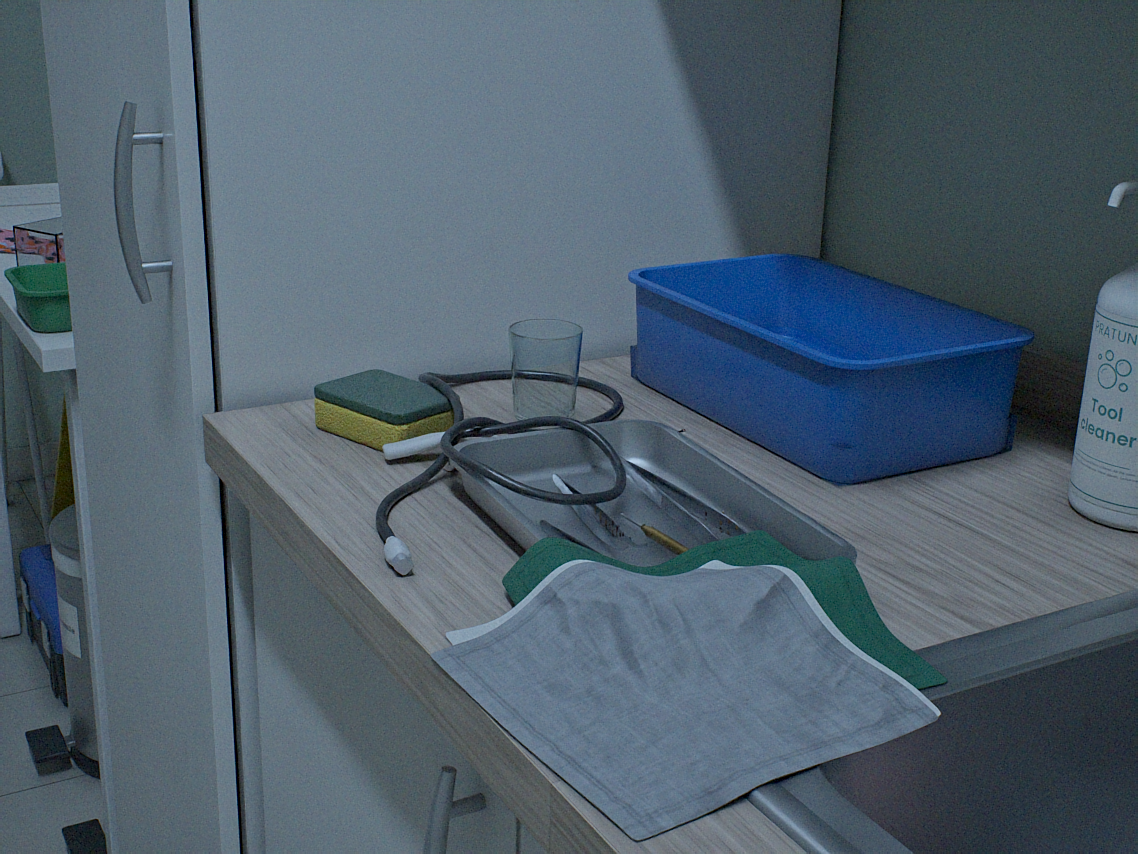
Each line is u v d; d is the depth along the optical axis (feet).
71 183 4.649
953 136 3.936
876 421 3.205
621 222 4.071
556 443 3.249
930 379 3.241
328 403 3.460
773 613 2.482
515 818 2.503
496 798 2.564
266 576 3.667
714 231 4.237
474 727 2.339
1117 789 2.672
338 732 3.322
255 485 3.263
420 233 3.780
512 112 3.804
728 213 4.242
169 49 3.342
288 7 3.438
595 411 3.685
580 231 4.015
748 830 2.017
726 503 3.044
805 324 4.094
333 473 3.240
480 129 3.774
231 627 3.906
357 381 3.528
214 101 3.420
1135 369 2.931
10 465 10.880
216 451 3.521
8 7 9.963
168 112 3.429
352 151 3.622
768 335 3.308
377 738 3.087
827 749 2.196
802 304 4.096
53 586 8.123
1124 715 2.630
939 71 3.948
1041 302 3.748
